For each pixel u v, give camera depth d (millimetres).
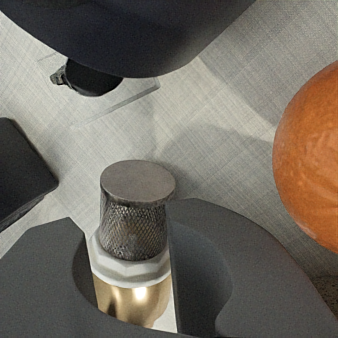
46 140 237
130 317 202
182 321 150
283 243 189
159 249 195
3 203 205
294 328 83
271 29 153
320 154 105
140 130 202
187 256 132
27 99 230
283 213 183
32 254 122
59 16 98
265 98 165
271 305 89
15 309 95
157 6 97
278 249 108
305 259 187
